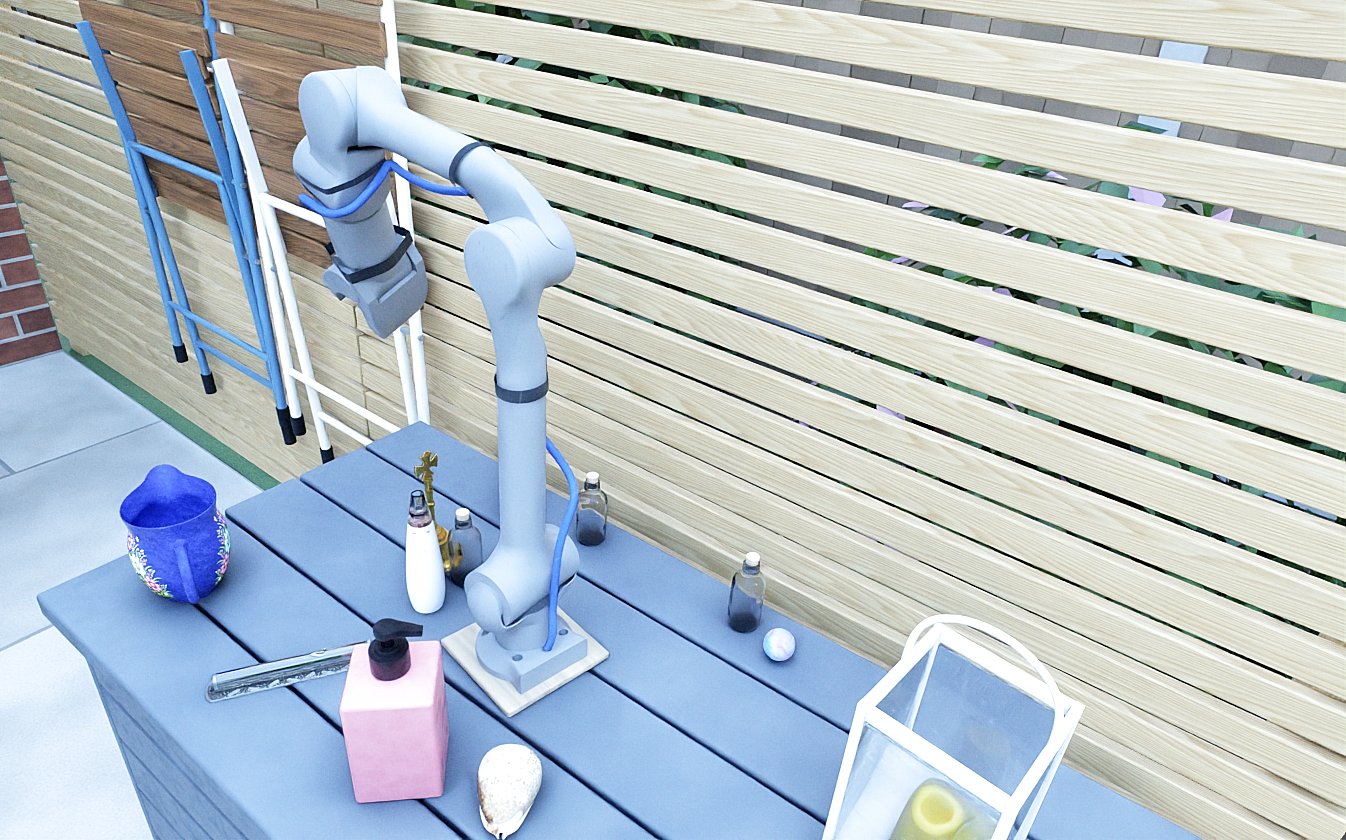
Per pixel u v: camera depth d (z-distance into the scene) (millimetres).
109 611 959
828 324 970
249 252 1561
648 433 1208
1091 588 898
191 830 1032
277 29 1242
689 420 1170
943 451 942
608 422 1262
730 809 806
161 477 988
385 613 991
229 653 921
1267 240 695
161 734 850
